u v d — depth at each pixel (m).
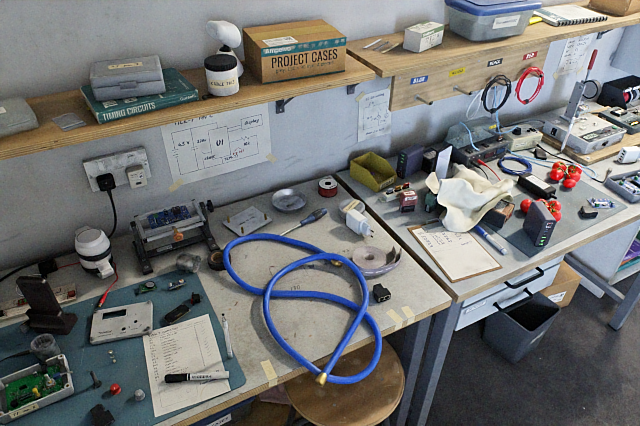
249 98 1.052
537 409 1.878
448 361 2.046
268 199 1.464
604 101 2.079
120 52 1.081
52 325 1.050
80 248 1.121
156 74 0.979
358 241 1.318
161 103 0.999
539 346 2.110
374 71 1.176
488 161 1.646
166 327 1.081
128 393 0.954
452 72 1.304
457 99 1.687
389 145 1.655
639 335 2.161
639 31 1.870
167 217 1.224
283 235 1.335
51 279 1.195
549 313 2.009
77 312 1.112
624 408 1.884
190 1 1.091
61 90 1.067
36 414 0.917
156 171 1.290
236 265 1.241
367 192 1.497
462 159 1.587
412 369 1.351
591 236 1.350
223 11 1.138
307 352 1.036
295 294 1.150
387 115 1.567
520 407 1.884
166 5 1.071
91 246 1.120
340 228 1.361
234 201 1.472
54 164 1.151
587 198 1.481
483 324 2.202
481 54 1.310
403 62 1.224
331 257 1.227
